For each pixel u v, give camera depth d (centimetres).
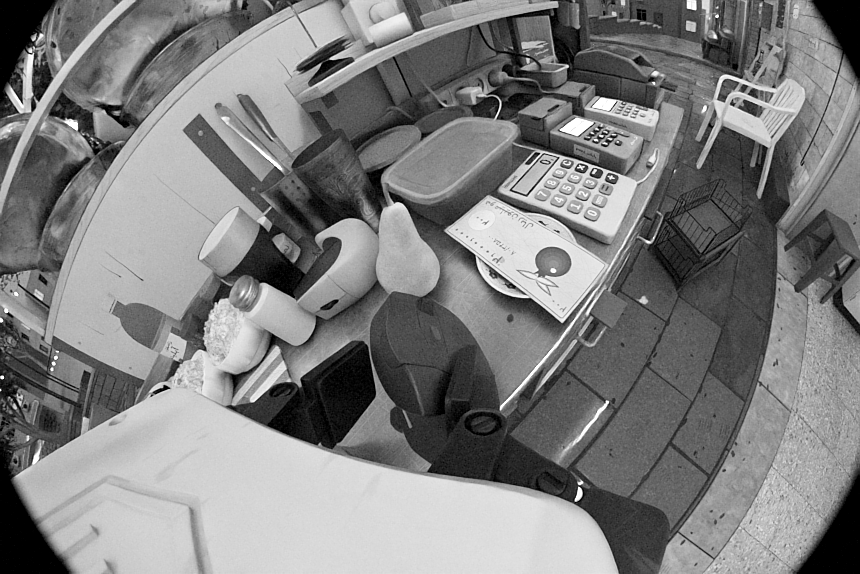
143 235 25.1
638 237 42.5
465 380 6.9
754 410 40.2
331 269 24.3
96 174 17.8
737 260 72.5
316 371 7.8
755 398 42.2
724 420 47.5
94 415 16.0
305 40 27.4
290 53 27.5
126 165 18.1
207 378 23.7
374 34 23.6
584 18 59.3
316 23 26.4
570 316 19.7
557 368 91.4
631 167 25.3
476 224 25.8
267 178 31.9
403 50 23.3
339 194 26.9
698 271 82.2
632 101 29.4
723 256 71.8
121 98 14.8
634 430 65.9
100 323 21.5
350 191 27.3
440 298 25.4
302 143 38.7
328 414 7.5
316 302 25.4
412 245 20.6
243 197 36.5
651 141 26.3
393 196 38.3
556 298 18.7
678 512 38.5
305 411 6.7
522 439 81.6
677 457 51.5
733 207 83.8
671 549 30.2
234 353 24.1
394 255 20.7
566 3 48.1
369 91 40.6
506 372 19.3
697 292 78.5
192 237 32.6
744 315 60.6
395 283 22.3
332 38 29.8
